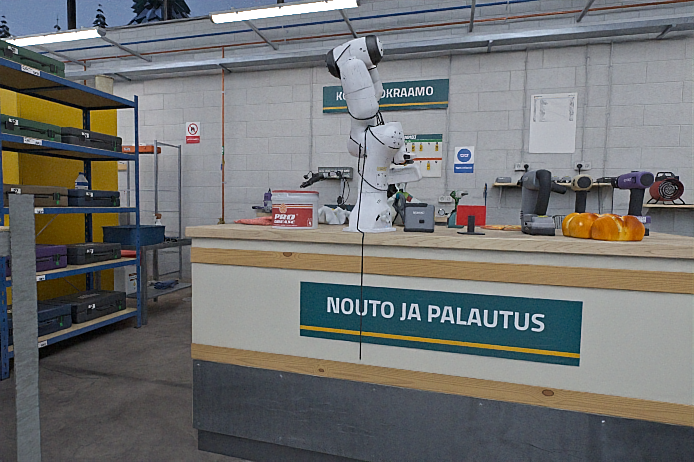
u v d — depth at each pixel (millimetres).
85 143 2699
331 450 1407
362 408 1369
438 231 1486
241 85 4816
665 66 3679
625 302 1145
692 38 3614
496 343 1241
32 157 3008
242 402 1492
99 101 2936
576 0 3839
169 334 2958
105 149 2853
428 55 4227
